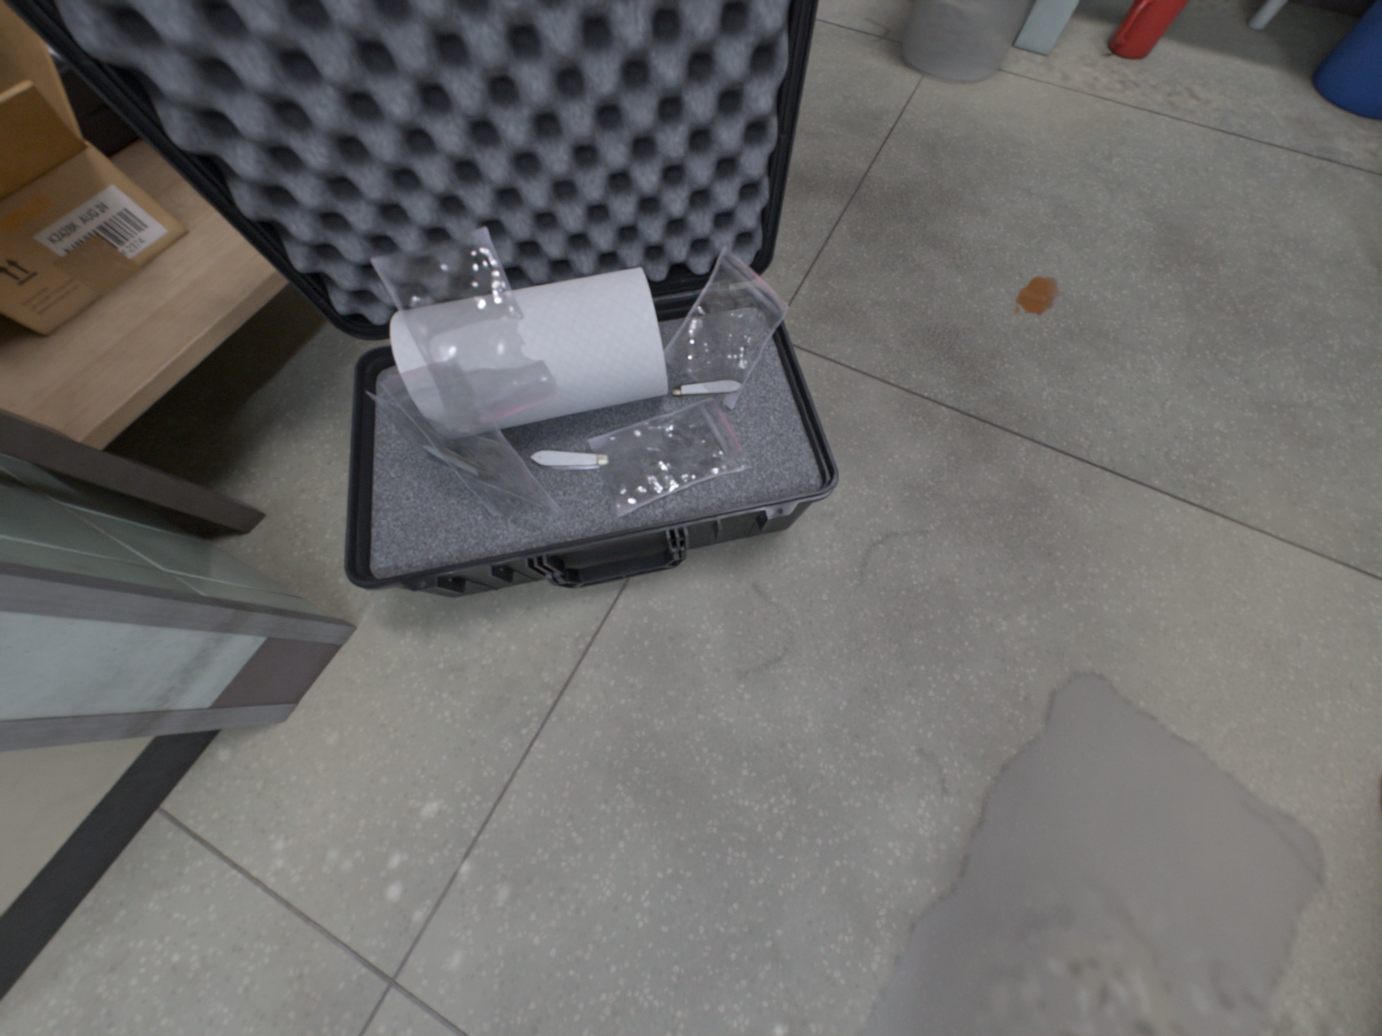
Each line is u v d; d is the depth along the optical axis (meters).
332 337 0.689
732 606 0.550
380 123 0.341
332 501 0.595
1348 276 0.747
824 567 0.567
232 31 0.287
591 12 0.307
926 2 1.038
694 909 0.445
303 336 0.690
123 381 0.432
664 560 0.512
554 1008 0.418
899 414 0.647
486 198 0.397
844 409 0.650
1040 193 0.813
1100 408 0.653
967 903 0.448
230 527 0.556
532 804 0.475
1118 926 0.442
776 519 0.513
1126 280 0.740
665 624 0.542
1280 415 0.651
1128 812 0.476
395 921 0.440
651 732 0.500
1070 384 0.667
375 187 0.368
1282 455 0.628
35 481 0.452
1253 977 0.429
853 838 0.467
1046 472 0.616
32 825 0.374
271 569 0.562
